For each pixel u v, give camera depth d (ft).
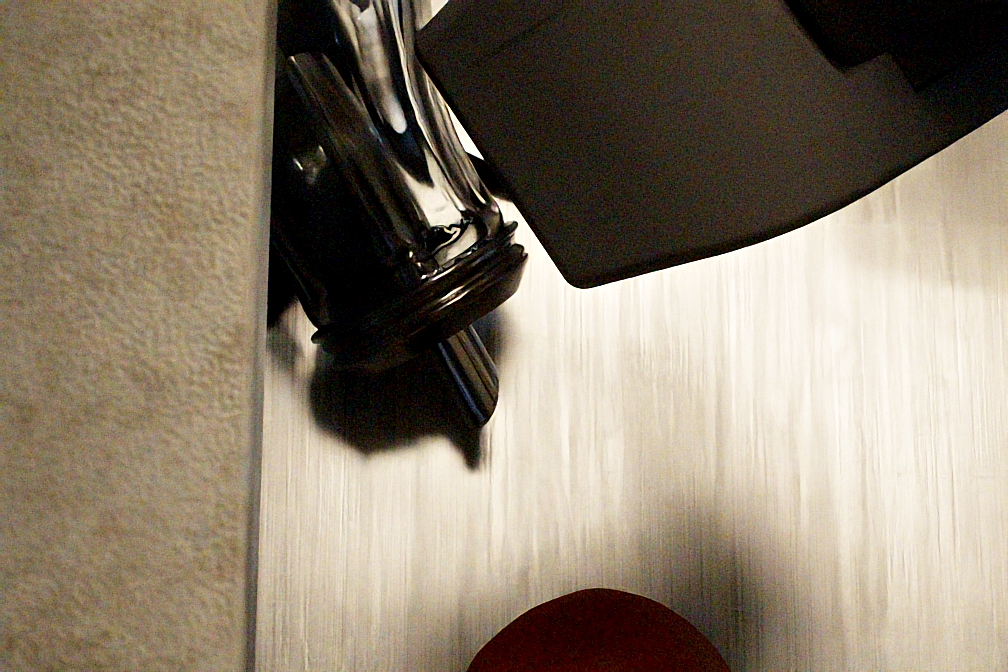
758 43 1.778
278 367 2.590
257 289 1.265
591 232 1.865
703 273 2.627
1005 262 2.637
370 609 2.521
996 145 2.672
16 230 1.267
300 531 2.542
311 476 2.559
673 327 2.610
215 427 1.241
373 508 2.550
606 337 2.606
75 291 1.259
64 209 1.271
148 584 1.218
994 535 2.555
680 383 2.593
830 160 1.789
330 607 2.521
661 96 1.803
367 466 2.563
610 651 2.264
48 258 1.263
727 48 1.782
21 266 1.262
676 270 2.628
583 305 2.615
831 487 2.566
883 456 2.576
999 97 1.769
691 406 2.587
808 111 1.783
